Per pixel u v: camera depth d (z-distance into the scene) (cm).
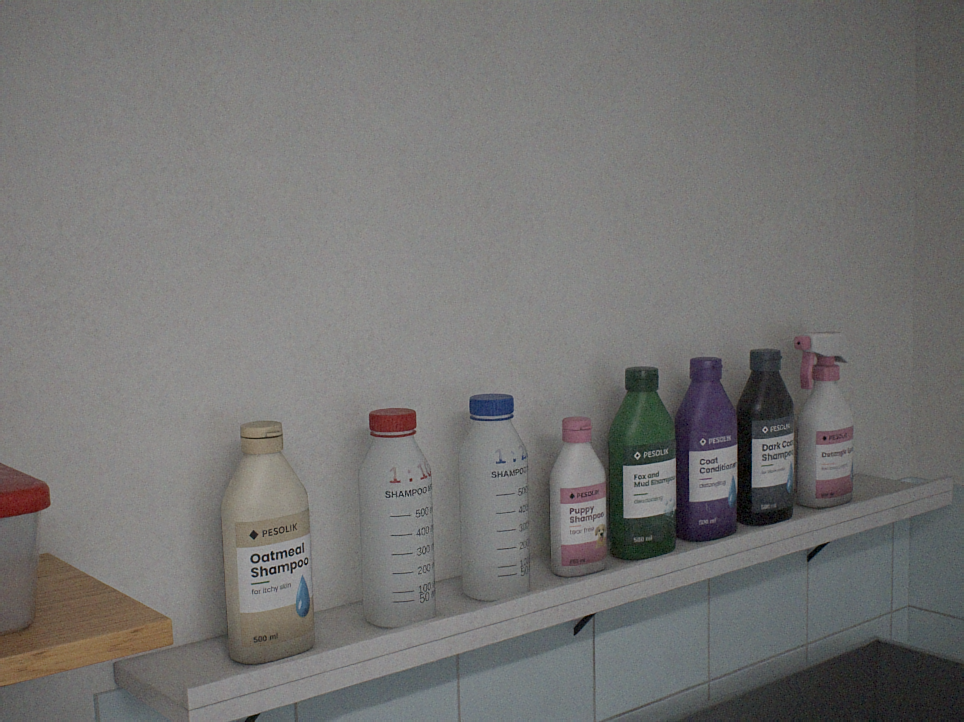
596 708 154.3
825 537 155.8
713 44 158.1
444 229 135.2
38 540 111.0
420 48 131.3
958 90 180.1
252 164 120.7
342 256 127.7
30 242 108.4
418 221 133.0
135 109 113.1
